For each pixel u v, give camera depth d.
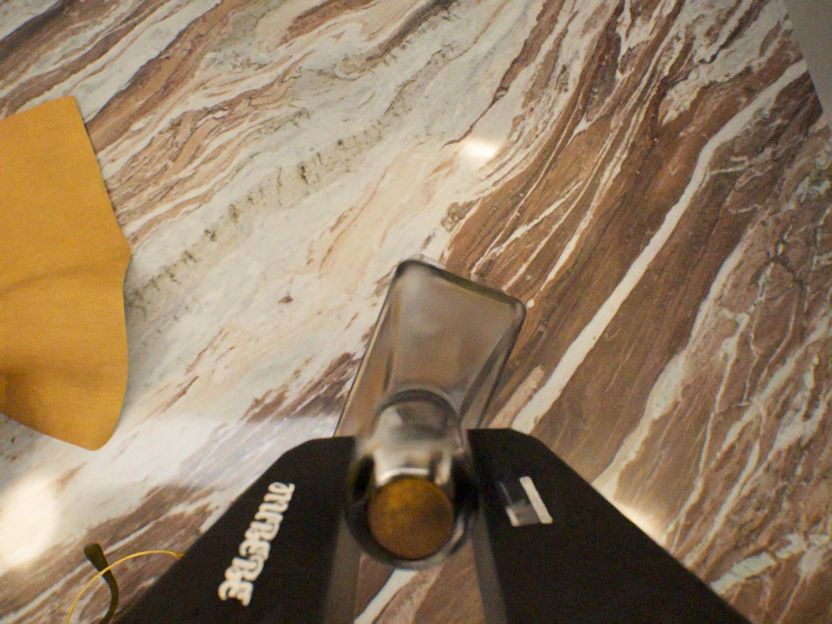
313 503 0.094
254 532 0.088
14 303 0.248
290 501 0.095
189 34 0.387
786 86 0.406
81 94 0.362
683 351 0.322
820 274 0.348
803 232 0.359
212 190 0.342
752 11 0.434
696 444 0.303
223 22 0.393
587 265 0.340
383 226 0.340
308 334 0.311
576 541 0.082
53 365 0.265
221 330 0.309
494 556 0.080
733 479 0.297
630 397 0.310
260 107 0.368
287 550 0.083
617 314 0.329
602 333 0.323
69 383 0.273
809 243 0.356
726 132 0.386
